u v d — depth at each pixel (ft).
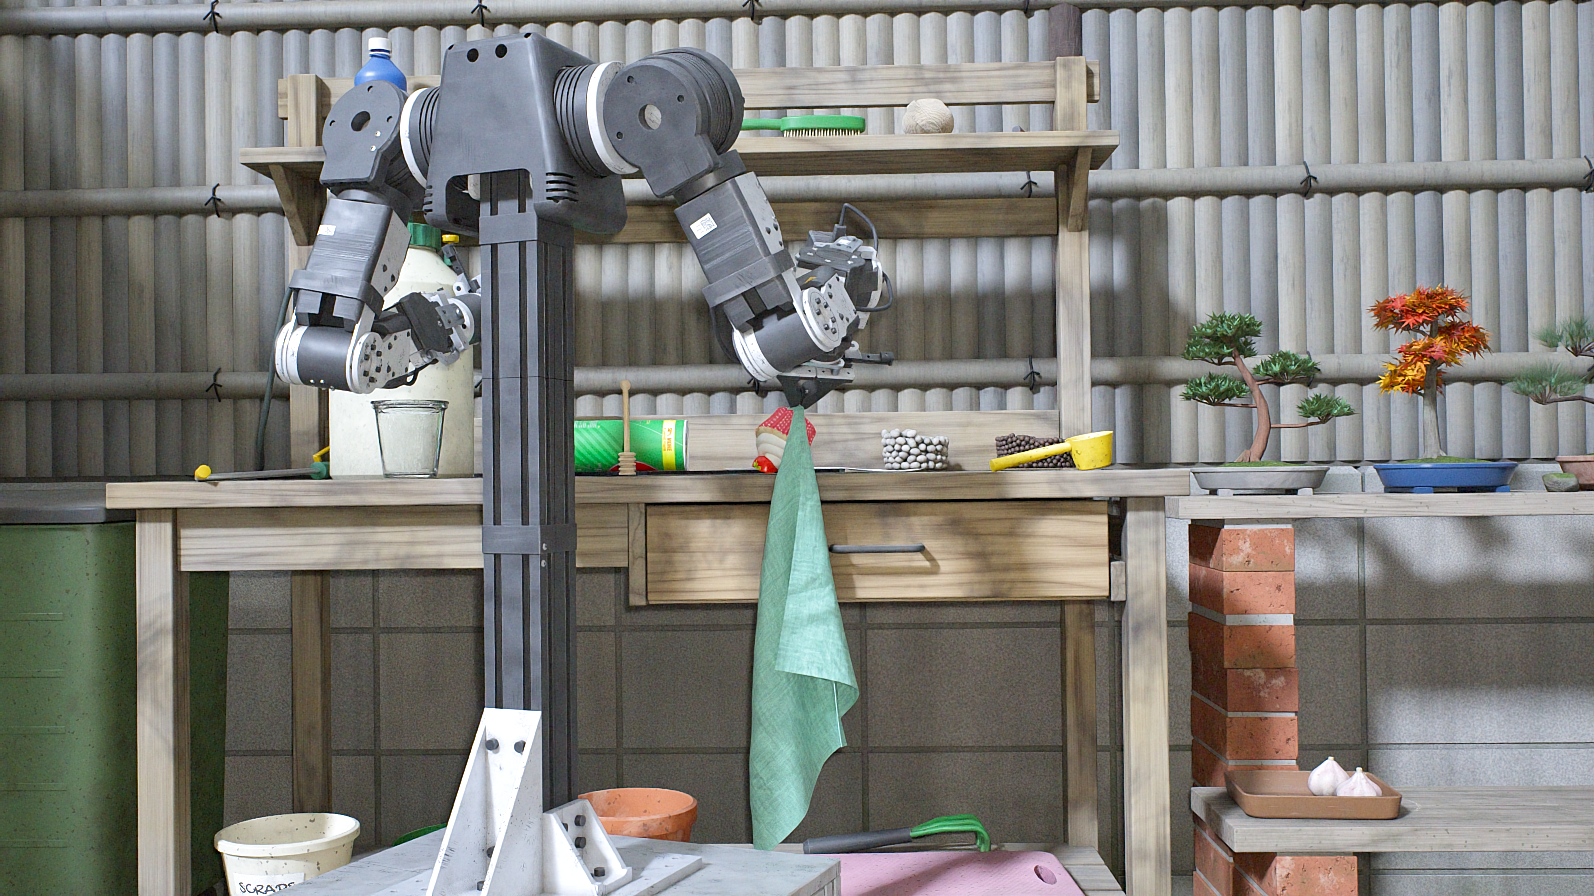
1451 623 7.519
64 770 5.782
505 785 4.183
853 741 7.614
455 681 7.692
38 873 5.790
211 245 7.864
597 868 4.237
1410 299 6.591
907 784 7.599
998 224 6.963
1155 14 7.693
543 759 4.173
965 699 7.593
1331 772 5.988
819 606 5.197
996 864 6.230
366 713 7.709
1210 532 6.550
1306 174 7.601
